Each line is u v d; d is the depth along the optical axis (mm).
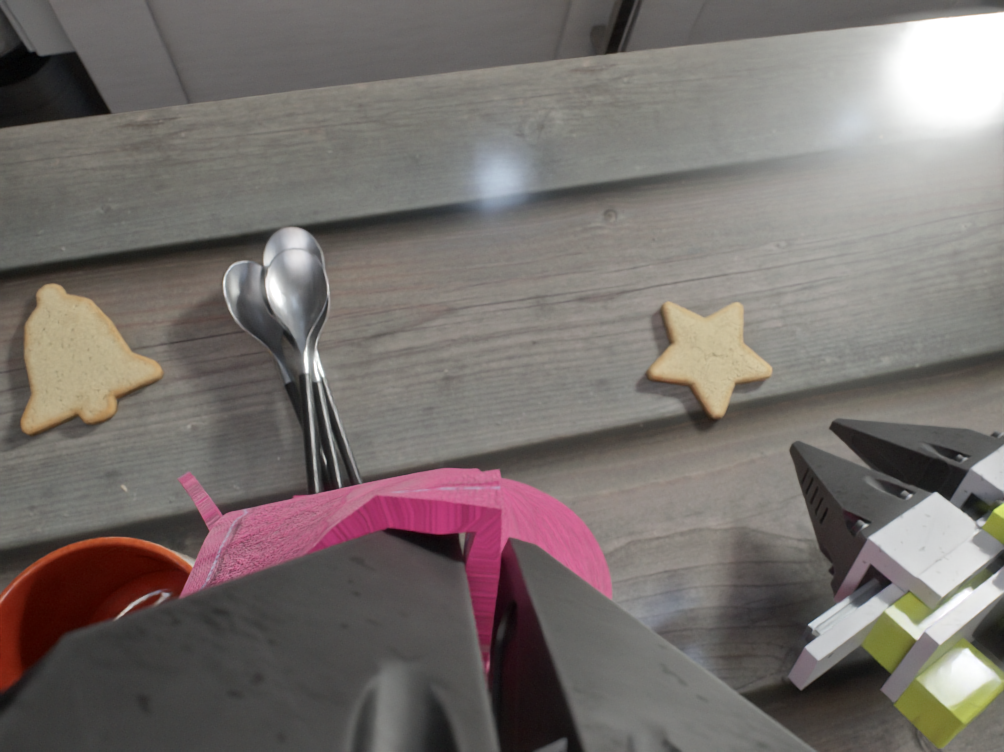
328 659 61
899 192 457
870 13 717
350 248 409
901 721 364
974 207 460
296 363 387
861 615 273
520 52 653
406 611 74
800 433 404
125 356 373
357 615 70
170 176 411
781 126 463
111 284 390
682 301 420
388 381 389
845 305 430
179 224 404
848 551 301
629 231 430
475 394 392
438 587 82
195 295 393
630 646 83
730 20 679
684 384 403
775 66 476
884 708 365
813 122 466
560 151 441
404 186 424
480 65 656
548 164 438
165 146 417
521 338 404
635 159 445
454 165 431
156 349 382
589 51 664
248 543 154
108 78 560
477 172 431
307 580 73
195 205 408
